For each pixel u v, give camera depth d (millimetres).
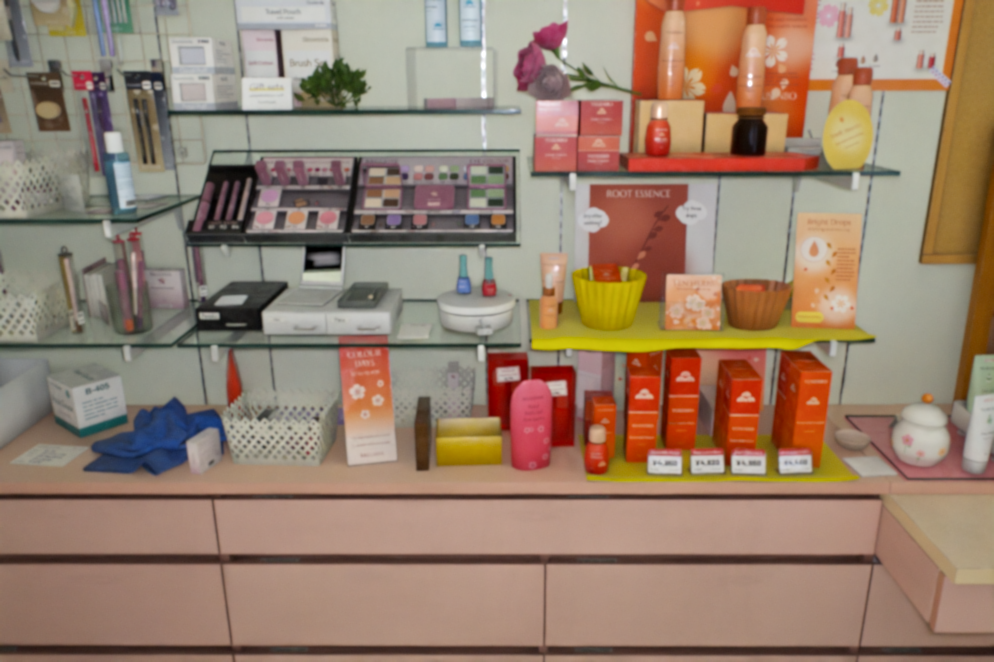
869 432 1633
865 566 1504
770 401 1772
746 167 1344
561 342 1423
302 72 1496
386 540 1492
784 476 1446
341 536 1490
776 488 1437
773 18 1490
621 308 1456
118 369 1757
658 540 1489
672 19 1435
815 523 1476
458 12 1523
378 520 1479
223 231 1439
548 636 1558
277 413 1612
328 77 1410
